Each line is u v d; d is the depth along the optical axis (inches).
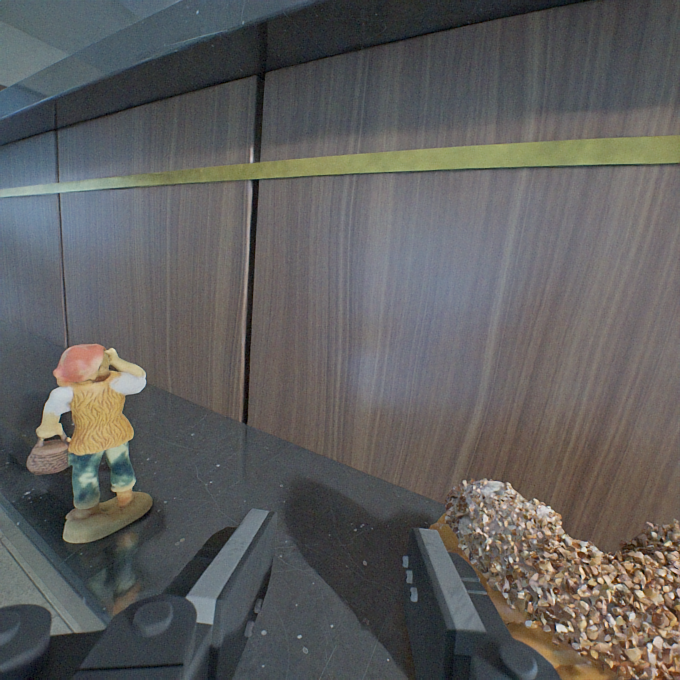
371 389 10.99
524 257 8.37
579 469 8.38
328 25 8.88
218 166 12.88
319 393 12.03
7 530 8.13
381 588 7.12
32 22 100.52
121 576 6.69
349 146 10.24
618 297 7.55
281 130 11.35
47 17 97.86
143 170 15.26
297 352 12.27
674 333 7.14
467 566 2.99
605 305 7.69
